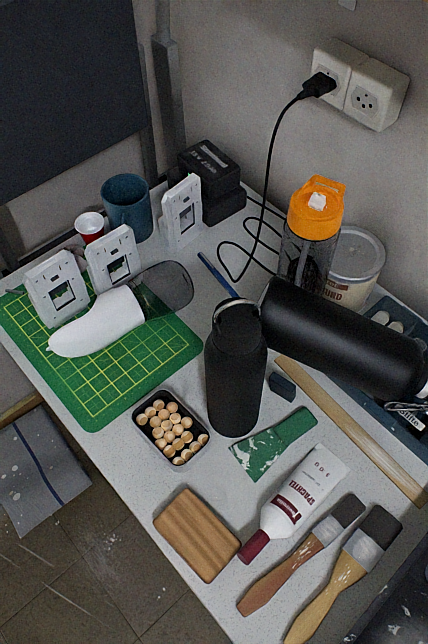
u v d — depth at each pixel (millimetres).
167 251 907
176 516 644
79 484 1415
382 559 639
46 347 802
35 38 679
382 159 724
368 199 790
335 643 592
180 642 1278
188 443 718
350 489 685
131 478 696
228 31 811
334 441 720
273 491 684
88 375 776
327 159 807
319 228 610
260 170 958
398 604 599
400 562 637
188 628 1294
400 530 645
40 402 1621
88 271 797
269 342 659
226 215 933
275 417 740
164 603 1324
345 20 642
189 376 776
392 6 586
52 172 837
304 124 801
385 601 599
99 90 797
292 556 631
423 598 607
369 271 744
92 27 723
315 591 621
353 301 789
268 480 692
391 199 754
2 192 797
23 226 1144
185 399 756
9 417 1558
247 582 627
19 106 725
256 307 509
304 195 634
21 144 766
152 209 962
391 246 810
